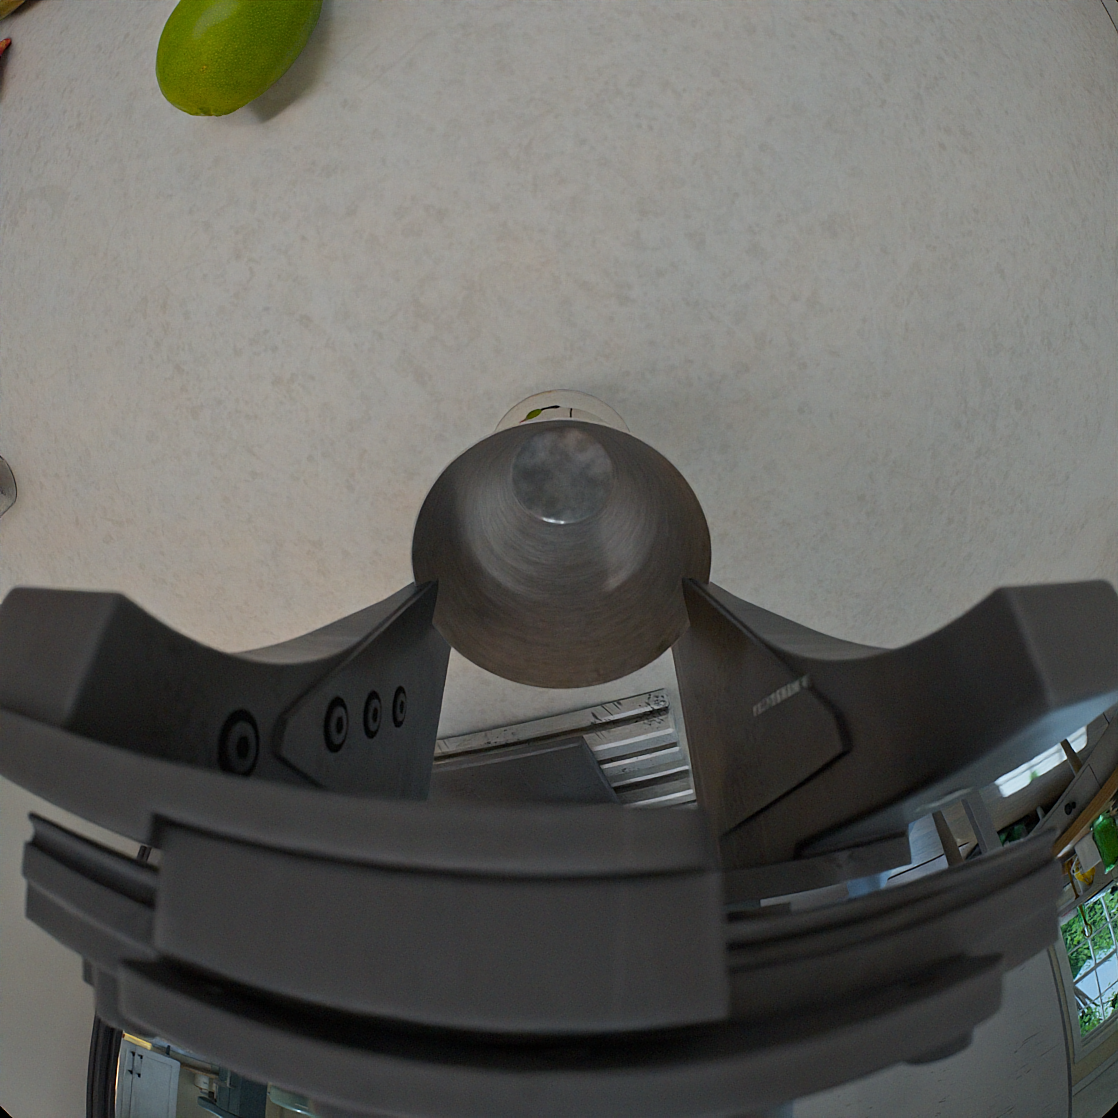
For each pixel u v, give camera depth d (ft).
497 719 1.012
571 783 0.936
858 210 0.518
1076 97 0.294
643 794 1.038
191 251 0.527
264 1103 2.860
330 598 0.845
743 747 0.282
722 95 0.450
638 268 0.580
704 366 0.648
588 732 0.964
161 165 0.446
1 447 0.643
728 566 0.820
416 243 0.557
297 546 0.788
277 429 0.681
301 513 0.756
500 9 0.387
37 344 0.552
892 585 0.850
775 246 0.557
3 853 0.922
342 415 0.675
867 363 0.635
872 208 0.514
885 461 0.717
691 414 0.684
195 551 0.790
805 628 0.279
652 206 0.537
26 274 0.478
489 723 1.019
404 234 0.550
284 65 0.348
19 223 0.420
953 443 0.696
